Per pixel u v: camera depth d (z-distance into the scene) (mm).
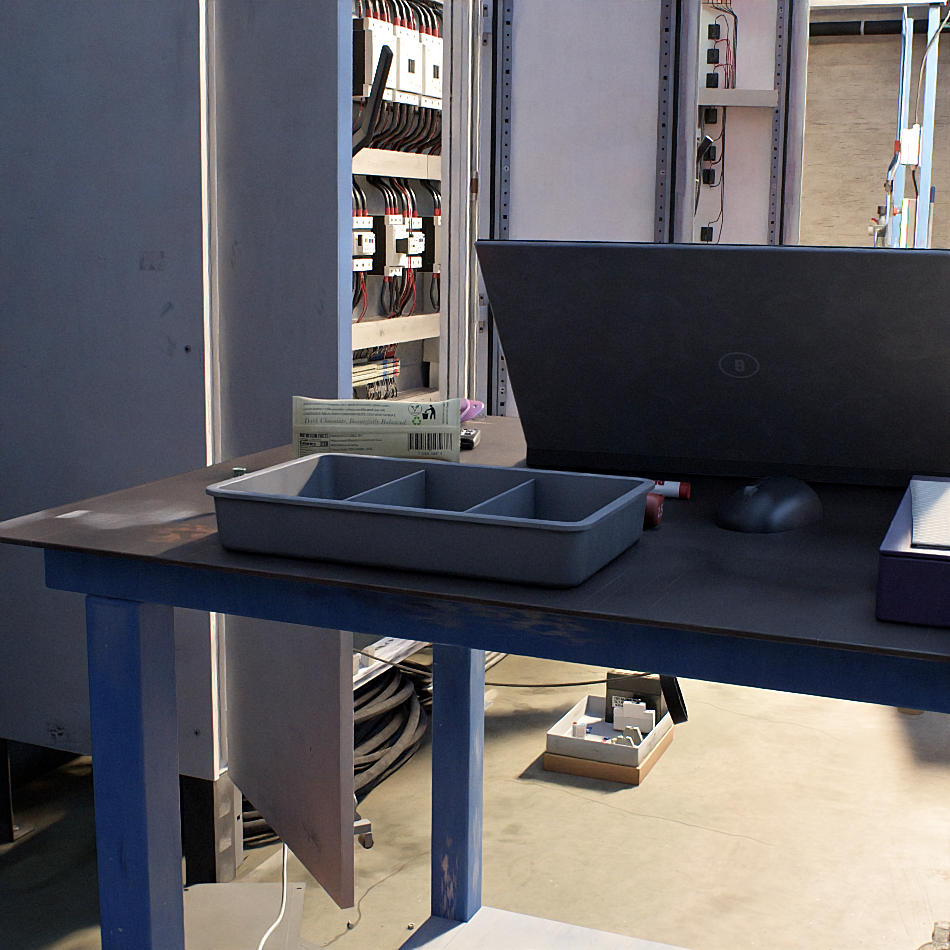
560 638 918
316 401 1327
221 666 2251
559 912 2249
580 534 878
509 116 2943
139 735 1070
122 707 1072
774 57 3808
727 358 1167
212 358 2166
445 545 909
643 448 1294
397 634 965
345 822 1799
